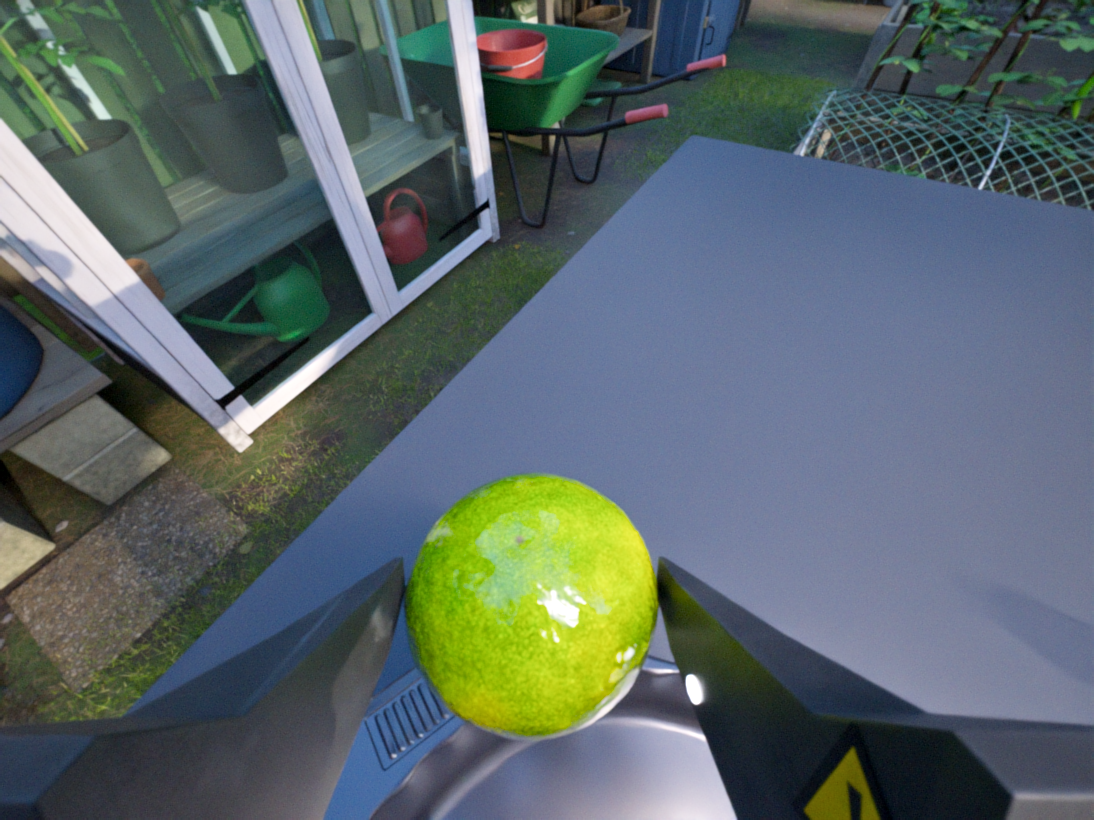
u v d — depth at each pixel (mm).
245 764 63
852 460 306
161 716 62
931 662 232
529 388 358
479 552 102
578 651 93
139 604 1076
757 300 409
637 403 344
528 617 93
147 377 1484
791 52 3300
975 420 321
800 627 245
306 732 77
